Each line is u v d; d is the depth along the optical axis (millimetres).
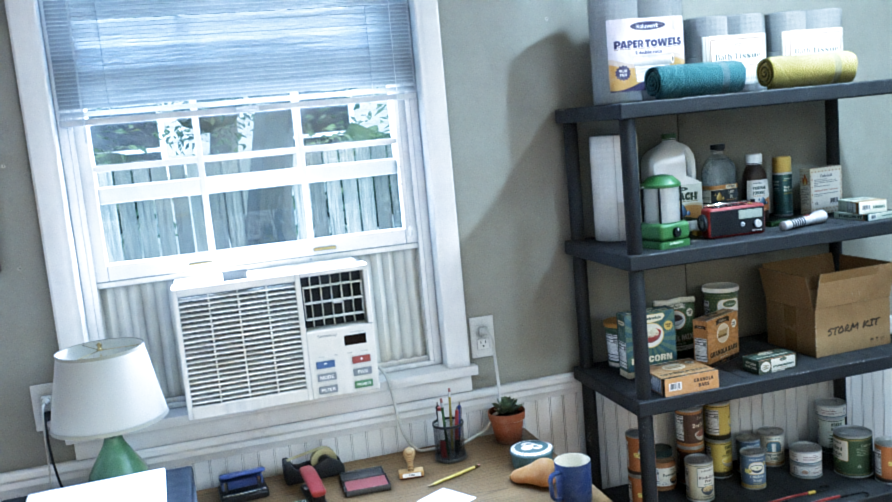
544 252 2481
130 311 2263
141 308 2266
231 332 2150
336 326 2223
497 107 2395
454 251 2389
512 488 2089
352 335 2214
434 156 2349
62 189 2106
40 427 2155
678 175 2384
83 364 1936
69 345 2142
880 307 2430
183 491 1862
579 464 2010
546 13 2405
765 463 2636
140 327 2263
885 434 2883
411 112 2377
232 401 2150
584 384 2458
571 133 2385
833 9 2399
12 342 2121
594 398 2495
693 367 2246
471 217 2410
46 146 2081
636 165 2092
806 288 2355
